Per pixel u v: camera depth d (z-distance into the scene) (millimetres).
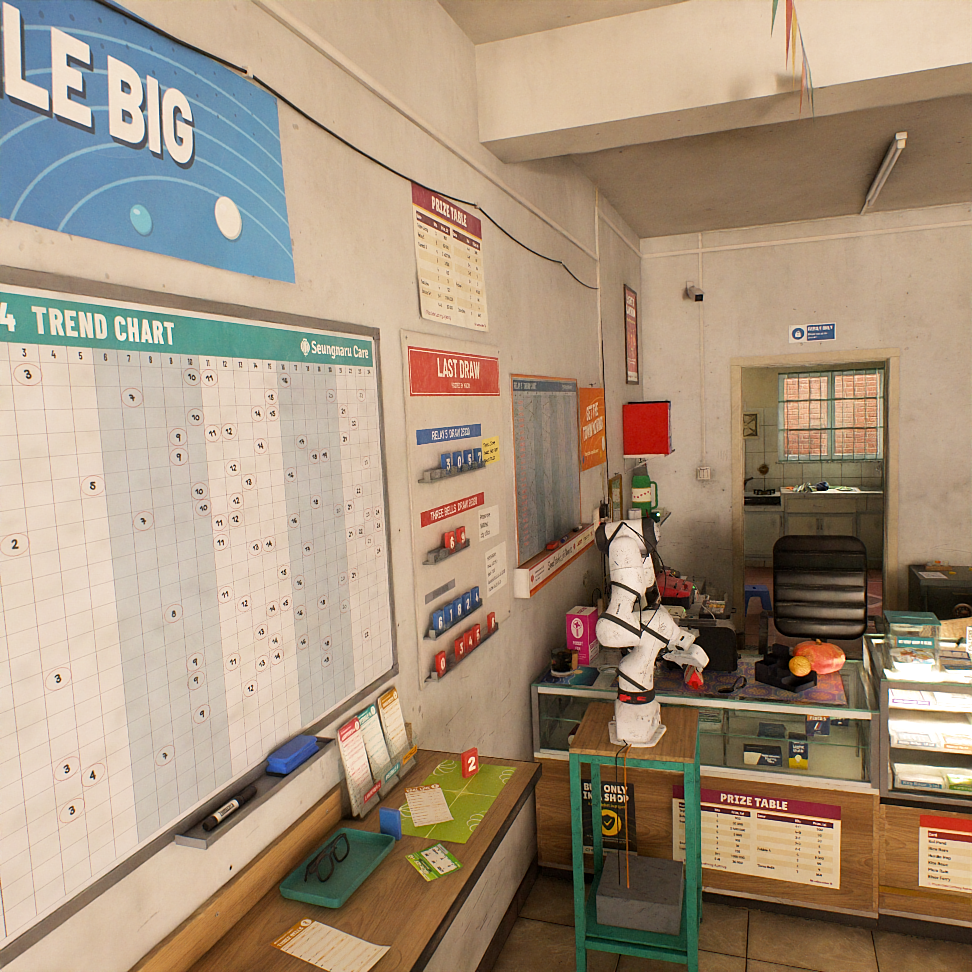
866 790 2689
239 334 1402
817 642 3053
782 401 8980
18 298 991
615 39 2432
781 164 4066
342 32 1779
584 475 4035
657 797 2936
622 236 5027
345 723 1773
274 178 1526
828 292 5413
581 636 3240
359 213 1848
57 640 1042
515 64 2541
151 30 1228
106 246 1144
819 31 2247
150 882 1217
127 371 1158
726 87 2343
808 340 5485
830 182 4457
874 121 3477
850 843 2726
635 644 2576
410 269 2106
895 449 5373
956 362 5207
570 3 2334
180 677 1257
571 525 3732
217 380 1346
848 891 2746
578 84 2483
